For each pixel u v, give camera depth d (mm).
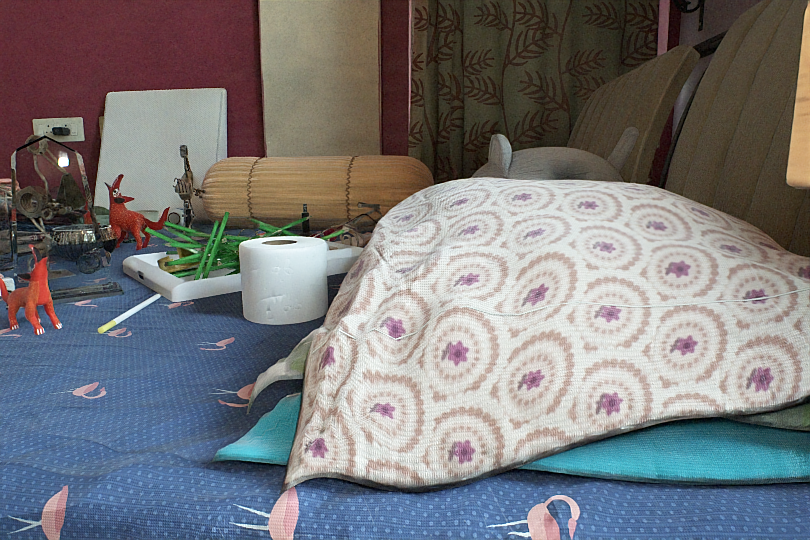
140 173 1706
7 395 401
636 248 339
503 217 378
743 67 635
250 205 1475
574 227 355
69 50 1760
